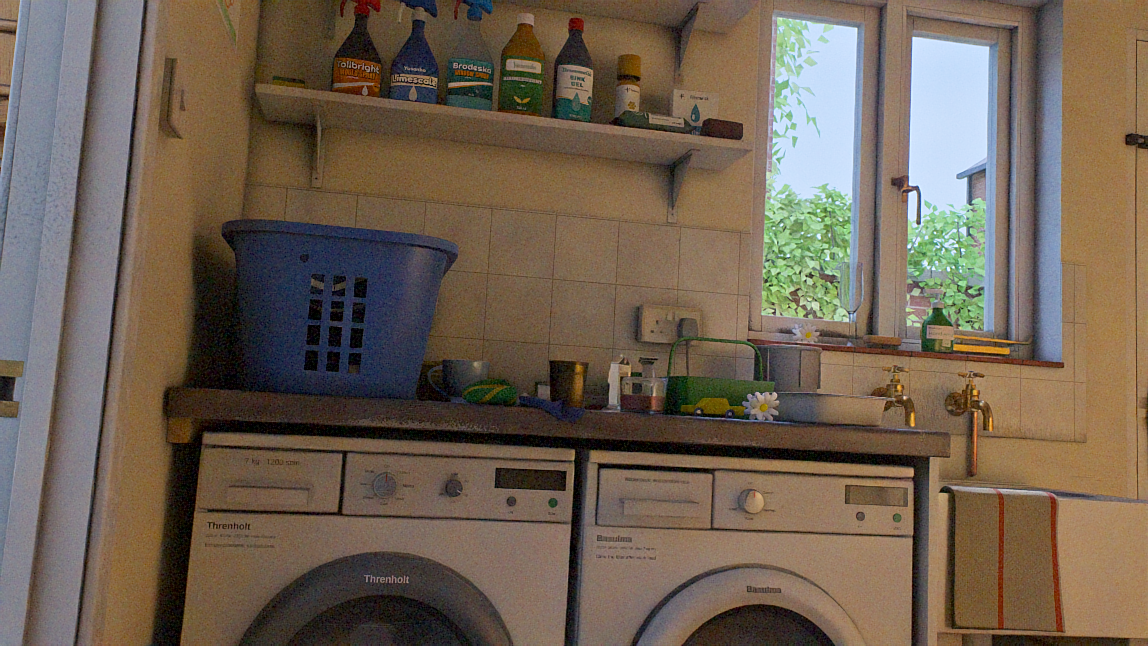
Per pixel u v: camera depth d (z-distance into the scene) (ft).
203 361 5.865
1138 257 8.518
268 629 4.878
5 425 3.653
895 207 8.463
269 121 7.133
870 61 8.659
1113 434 8.302
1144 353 8.440
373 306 5.223
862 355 7.889
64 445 3.686
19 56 3.808
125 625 4.424
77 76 3.781
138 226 3.859
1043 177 8.656
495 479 5.302
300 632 4.937
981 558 6.100
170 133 4.392
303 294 5.144
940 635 6.173
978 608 6.065
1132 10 8.734
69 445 3.690
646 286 7.576
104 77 3.838
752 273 8.249
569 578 5.630
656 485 5.433
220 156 5.905
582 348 7.427
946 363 8.032
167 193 4.550
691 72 7.839
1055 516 6.240
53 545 3.648
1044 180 8.640
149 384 4.488
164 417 4.877
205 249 5.638
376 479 5.115
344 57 6.871
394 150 7.297
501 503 5.299
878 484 5.701
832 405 5.766
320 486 5.118
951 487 6.159
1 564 3.609
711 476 5.503
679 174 7.569
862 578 5.640
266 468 5.072
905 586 5.689
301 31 7.240
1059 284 8.347
